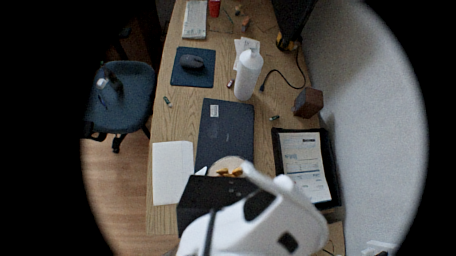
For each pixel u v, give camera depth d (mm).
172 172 546
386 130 465
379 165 491
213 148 590
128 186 1089
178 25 728
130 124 792
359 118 571
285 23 624
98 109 760
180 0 783
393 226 424
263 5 919
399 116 418
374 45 477
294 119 736
